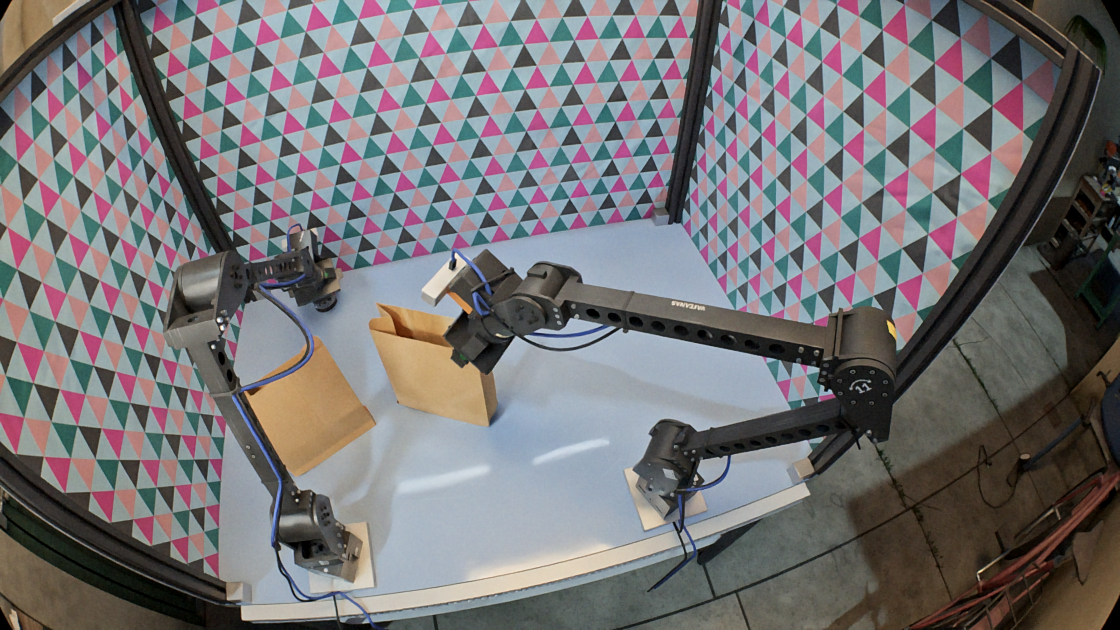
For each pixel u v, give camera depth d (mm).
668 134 1195
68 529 363
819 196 792
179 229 866
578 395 1033
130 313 657
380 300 1197
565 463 935
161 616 1051
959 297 502
